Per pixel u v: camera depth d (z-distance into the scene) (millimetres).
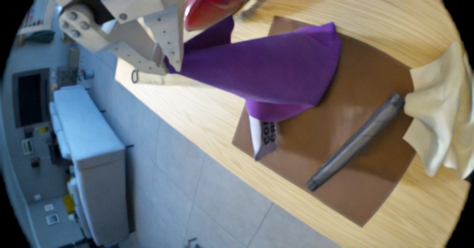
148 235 2638
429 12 159
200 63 161
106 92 2684
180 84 453
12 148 3088
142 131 2125
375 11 211
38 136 3808
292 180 328
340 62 256
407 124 214
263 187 365
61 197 4917
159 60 146
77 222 4401
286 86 215
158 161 2018
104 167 2020
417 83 194
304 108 286
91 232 2266
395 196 231
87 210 2017
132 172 2487
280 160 336
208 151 433
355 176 266
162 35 114
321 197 301
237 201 1463
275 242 1319
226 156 405
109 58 2501
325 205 300
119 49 119
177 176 1856
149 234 2602
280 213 1262
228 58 171
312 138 298
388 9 199
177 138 1758
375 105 238
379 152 242
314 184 209
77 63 3761
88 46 99
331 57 251
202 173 1636
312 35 268
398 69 210
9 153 3002
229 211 1530
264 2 305
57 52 3474
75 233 4165
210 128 419
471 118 121
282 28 296
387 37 211
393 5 193
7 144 2897
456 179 165
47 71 3434
